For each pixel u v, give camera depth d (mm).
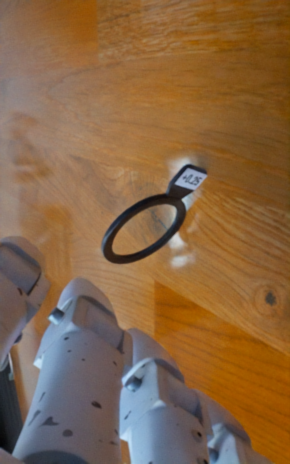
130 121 189
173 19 151
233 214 148
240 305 155
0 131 358
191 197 166
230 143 142
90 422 50
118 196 212
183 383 90
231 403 170
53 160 271
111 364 67
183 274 180
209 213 159
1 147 364
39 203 309
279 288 137
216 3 132
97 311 82
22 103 300
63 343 67
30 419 52
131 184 200
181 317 188
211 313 170
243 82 131
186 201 169
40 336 381
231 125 140
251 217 142
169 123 167
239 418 167
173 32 153
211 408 93
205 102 148
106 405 56
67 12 217
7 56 309
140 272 209
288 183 126
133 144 191
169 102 164
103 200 226
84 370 60
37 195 309
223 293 161
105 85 201
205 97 147
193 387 191
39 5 245
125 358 74
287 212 128
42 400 54
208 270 166
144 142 184
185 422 68
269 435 154
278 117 123
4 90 329
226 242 154
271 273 139
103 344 71
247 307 152
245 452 76
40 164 292
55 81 246
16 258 74
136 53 175
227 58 134
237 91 134
